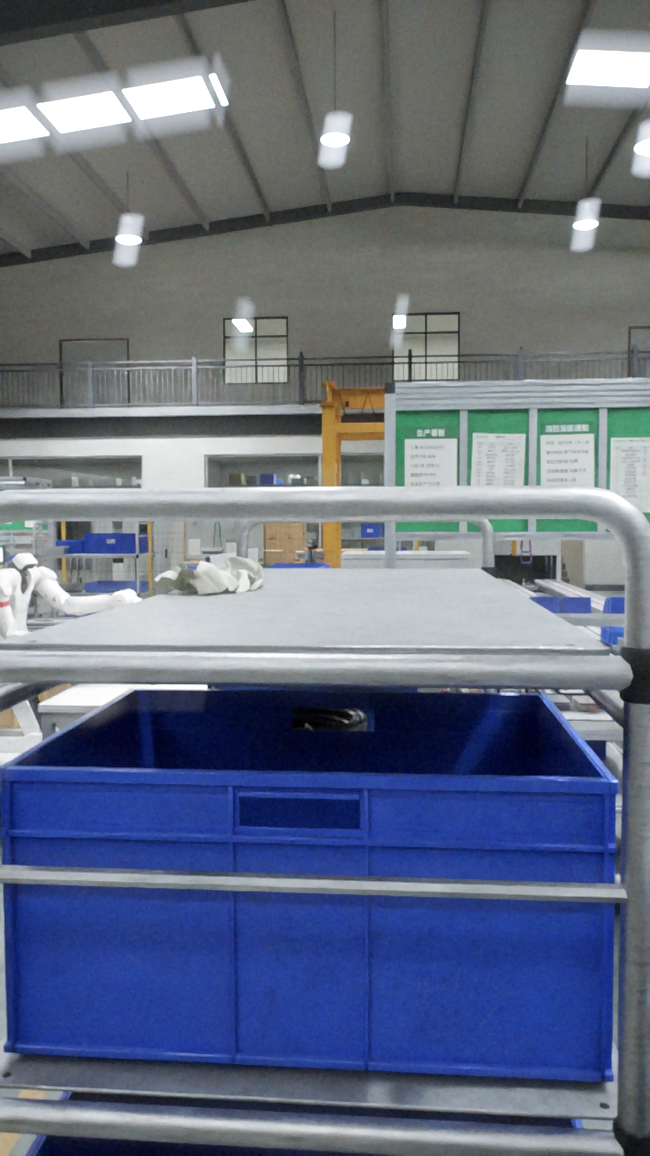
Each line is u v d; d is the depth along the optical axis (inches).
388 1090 31.07
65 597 178.12
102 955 32.52
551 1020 31.23
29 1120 30.35
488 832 31.04
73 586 393.68
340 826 46.79
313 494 28.29
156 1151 48.29
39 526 392.96
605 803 30.32
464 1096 30.72
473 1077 31.77
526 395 138.38
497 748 45.84
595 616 128.04
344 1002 31.84
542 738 44.12
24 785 32.40
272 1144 29.63
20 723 171.09
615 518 27.49
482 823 31.04
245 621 37.18
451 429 128.66
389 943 31.57
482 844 30.76
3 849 32.61
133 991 32.50
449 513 27.99
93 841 32.30
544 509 27.68
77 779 31.89
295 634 32.75
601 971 30.75
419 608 42.55
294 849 31.67
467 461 128.74
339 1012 31.88
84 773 31.85
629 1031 28.42
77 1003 32.71
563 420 127.23
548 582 448.76
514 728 45.71
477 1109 30.05
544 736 43.50
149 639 31.49
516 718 45.67
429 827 31.21
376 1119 29.83
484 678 28.11
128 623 36.61
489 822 31.01
